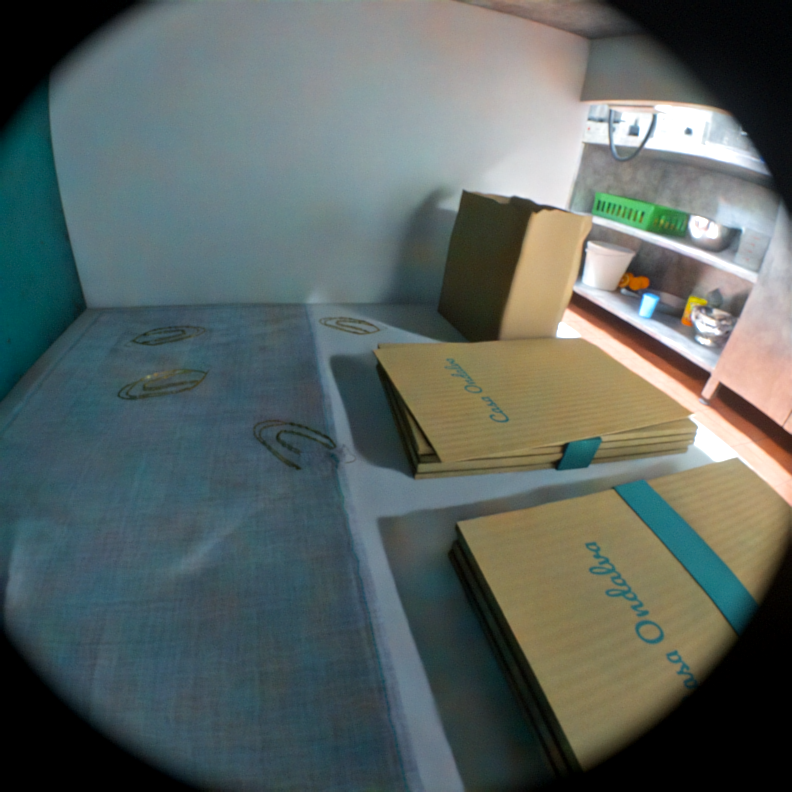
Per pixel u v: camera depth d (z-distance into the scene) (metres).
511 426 0.289
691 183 1.819
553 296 0.425
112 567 0.199
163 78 0.376
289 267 0.524
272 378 0.377
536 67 0.446
